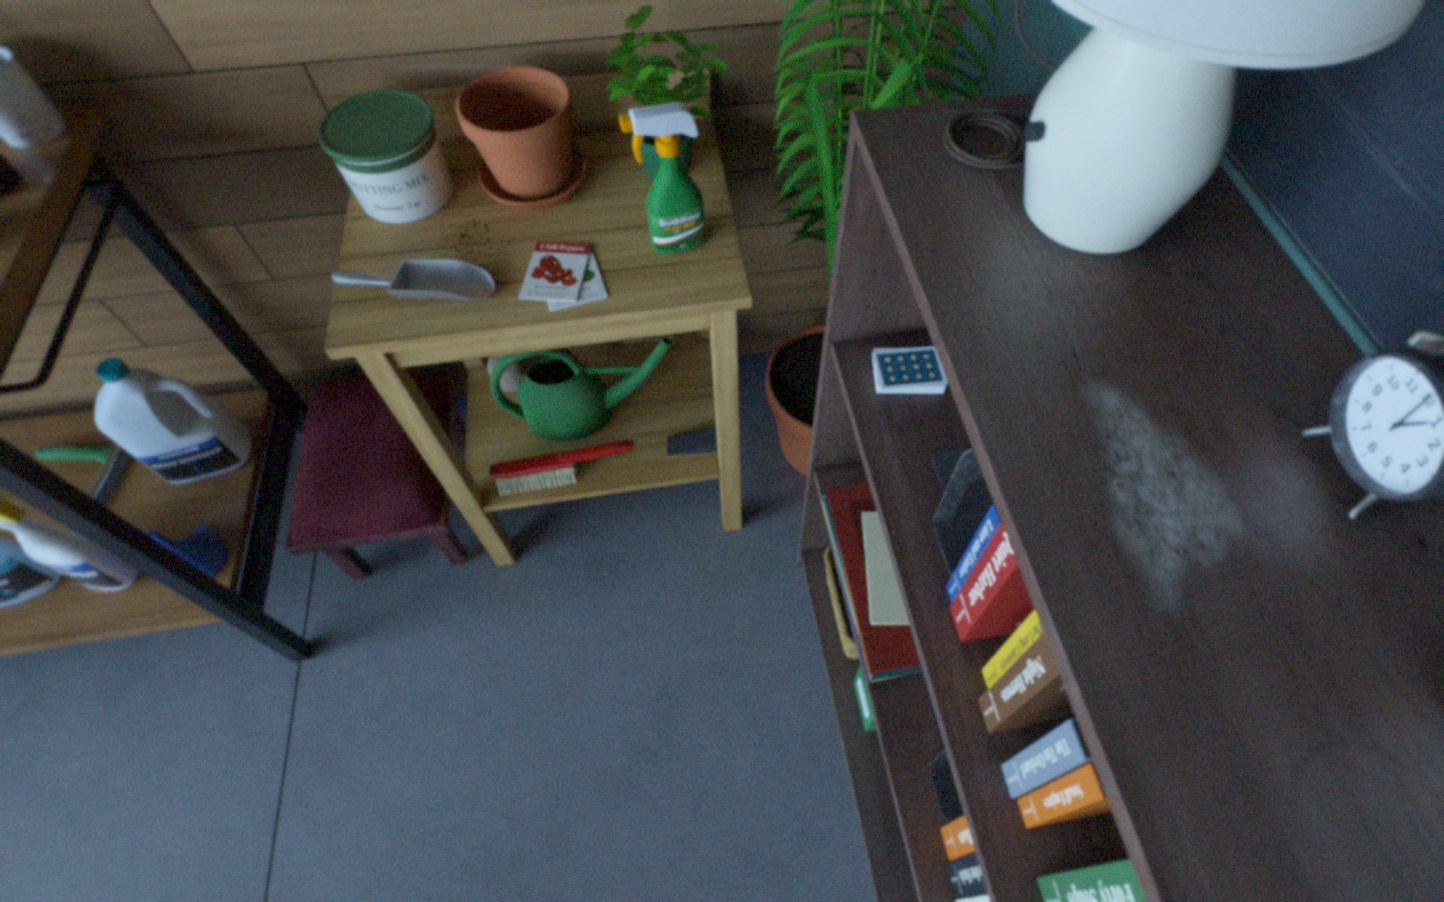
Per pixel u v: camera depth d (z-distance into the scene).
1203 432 0.578
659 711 1.550
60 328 0.975
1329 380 0.606
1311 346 0.625
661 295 1.107
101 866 1.393
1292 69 0.662
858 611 1.172
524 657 1.606
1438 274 0.563
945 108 0.791
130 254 1.379
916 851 1.037
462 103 1.123
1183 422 0.583
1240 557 0.524
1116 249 0.668
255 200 1.332
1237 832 0.433
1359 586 0.513
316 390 1.624
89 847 1.409
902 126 0.775
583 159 1.237
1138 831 0.432
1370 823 0.436
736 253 1.154
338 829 1.430
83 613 1.390
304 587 1.684
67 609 1.394
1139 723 0.464
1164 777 0.448
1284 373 0.609
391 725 1.530
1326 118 0.636
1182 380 0.605
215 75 1.149
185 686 1.567
